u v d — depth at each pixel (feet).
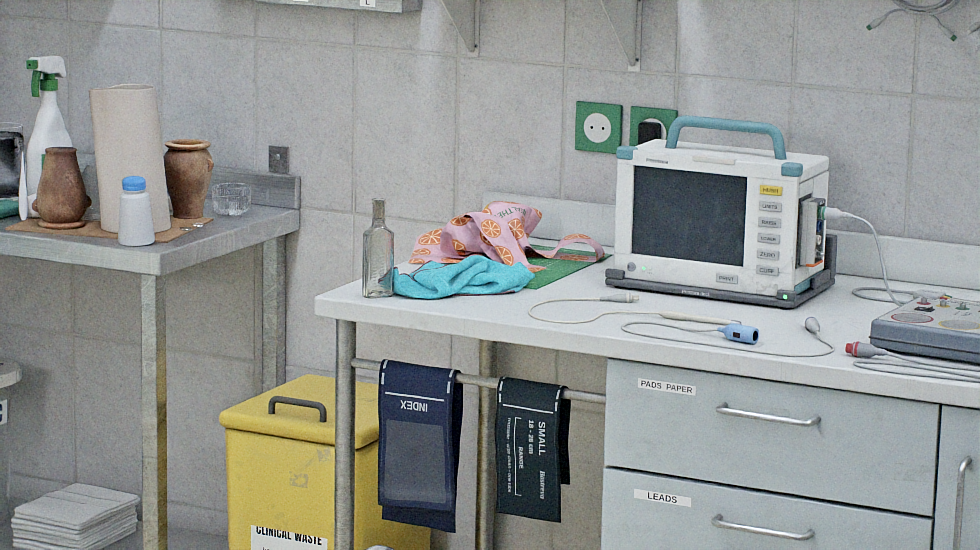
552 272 13.415
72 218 14.215
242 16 14.962
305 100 14.882
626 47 13.774
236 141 15.143
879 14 13.262
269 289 15.095
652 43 13.853
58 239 13.997
